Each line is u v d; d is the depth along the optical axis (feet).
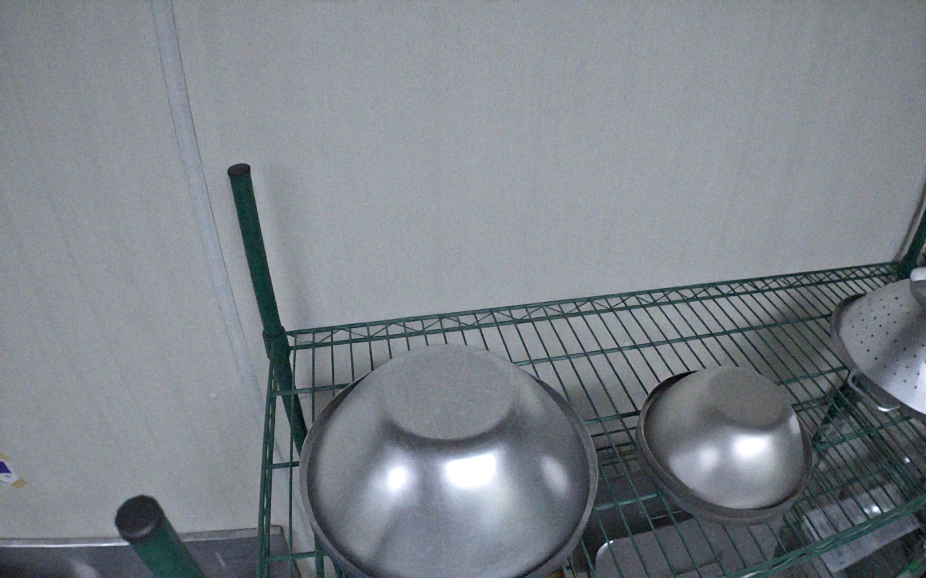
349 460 1.538
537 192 2.376
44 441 2.661
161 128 1.893
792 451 1.614
